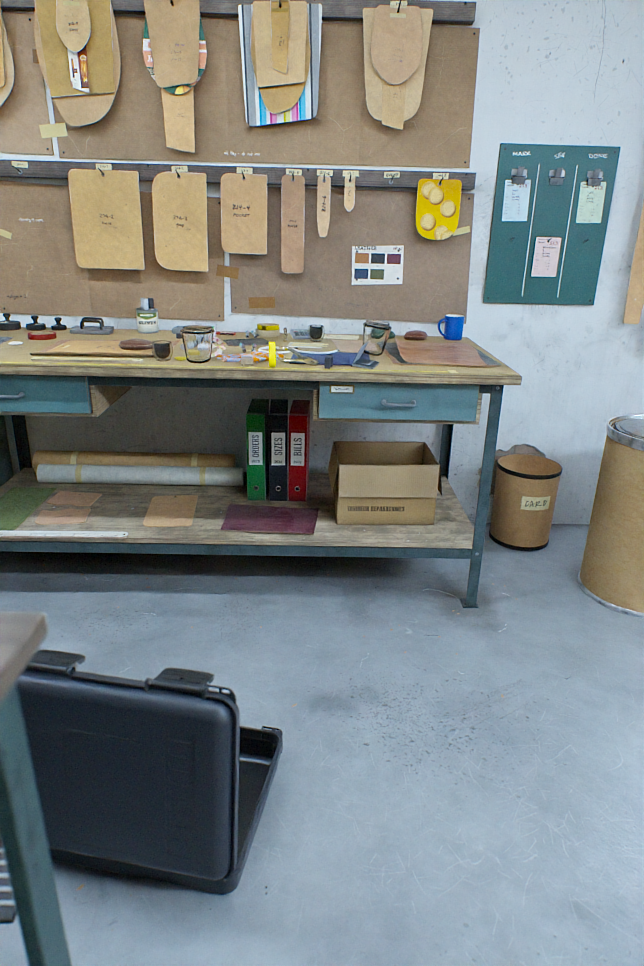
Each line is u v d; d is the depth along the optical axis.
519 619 2.314
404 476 2.349
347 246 2.625
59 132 2.463
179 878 1.325
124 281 2.665
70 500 2.562
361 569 2.629
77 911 1.293
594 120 2.475
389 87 2.370
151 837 1.228
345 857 1.418
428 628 2.248
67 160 2.505
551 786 1.615
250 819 1.497
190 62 2.328
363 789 1.592
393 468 2.339
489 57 2.396
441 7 2.298
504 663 2.074
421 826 1.497
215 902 1.317
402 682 1.975
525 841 1.467
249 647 2.121
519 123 2.476
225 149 2.493
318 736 1.756
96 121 2.405
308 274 2.662
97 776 1.218
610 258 2.658
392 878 1.375
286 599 2.402
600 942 1.261
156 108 2.439
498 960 1.225
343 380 2.021
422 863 1.409
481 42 2.378
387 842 1.456
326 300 2.701
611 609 2.391
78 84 2.344
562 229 2.602
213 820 1.192
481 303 2.718
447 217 2.539
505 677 2.009
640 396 2.871
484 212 2.589
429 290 2.691
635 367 2.824
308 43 2.320
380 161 2.513
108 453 2.802
